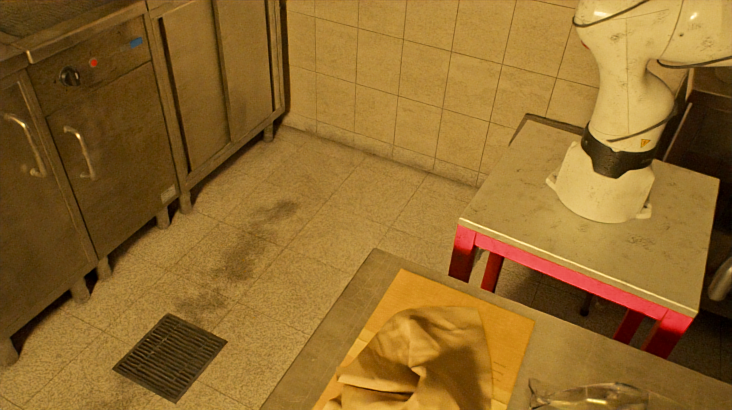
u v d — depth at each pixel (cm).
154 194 199.6
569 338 79.1
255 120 242.7
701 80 145.3
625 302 90.3
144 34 171.8
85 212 173.6
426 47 222.5
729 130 146.8
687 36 78.0
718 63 80.4
